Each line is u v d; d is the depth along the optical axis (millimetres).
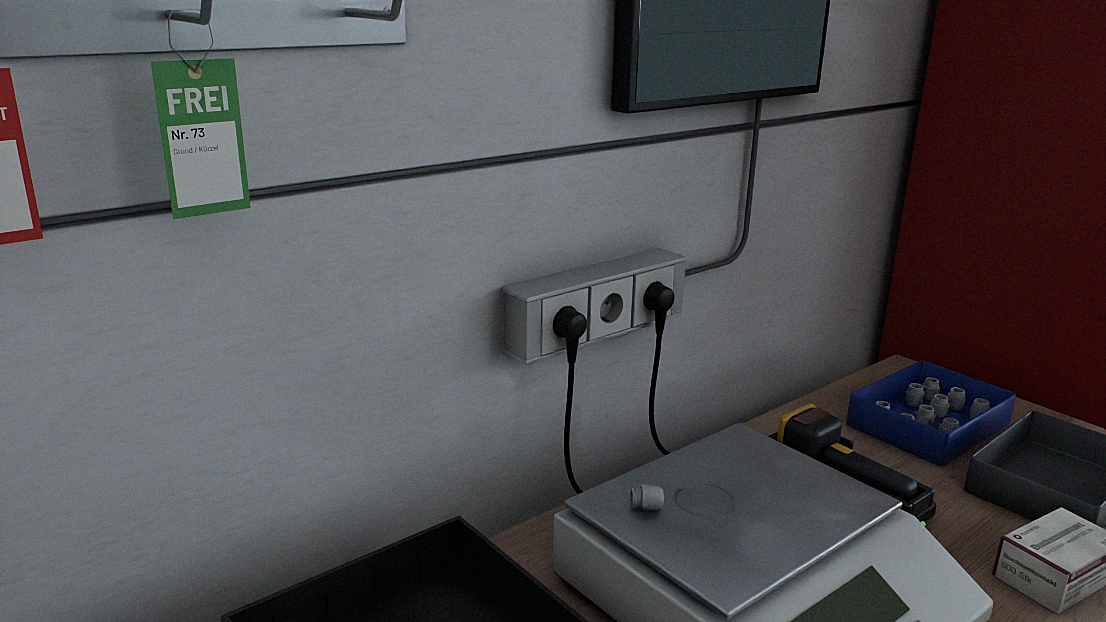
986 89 1385
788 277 1411
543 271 1069
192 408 834
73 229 724
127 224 749
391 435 995
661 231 1185
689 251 1235
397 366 972
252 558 925
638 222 1151
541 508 1194
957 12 1394
